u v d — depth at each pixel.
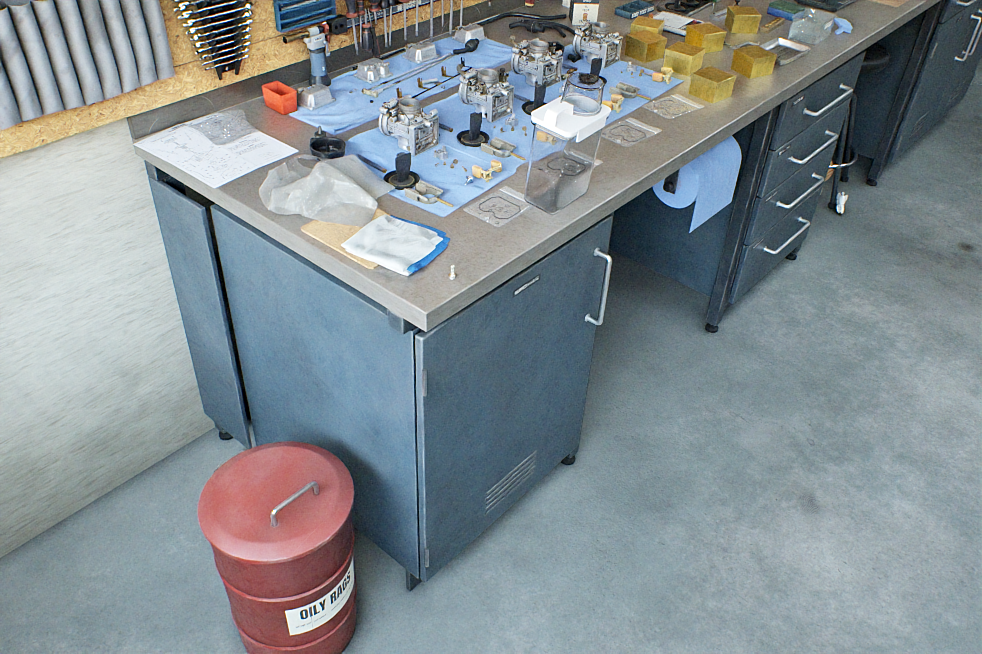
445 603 1.964
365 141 1.822
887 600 2.021
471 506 1.891
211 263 1.815
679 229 2.748
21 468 1.946
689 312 2.887
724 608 1.985
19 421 1.888
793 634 1.939
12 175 1.638
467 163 1.763
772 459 2.366
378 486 1.815
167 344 2.114
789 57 2.324
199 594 1.955
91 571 1.991
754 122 2.403
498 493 1.968
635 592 2.009
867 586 2.050
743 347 2.751
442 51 2.247
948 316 2.932
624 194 1.715
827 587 2.043
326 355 1.700
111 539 2.064
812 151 2.677
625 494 2.244
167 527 2.099
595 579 2.033
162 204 1.843
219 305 1.886
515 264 1.505
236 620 1.759
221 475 1.654
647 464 2.331
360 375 1.643
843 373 2.670
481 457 1.821
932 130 4.133
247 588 1.602
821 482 2.307
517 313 1.663
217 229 1.768
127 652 1.836
